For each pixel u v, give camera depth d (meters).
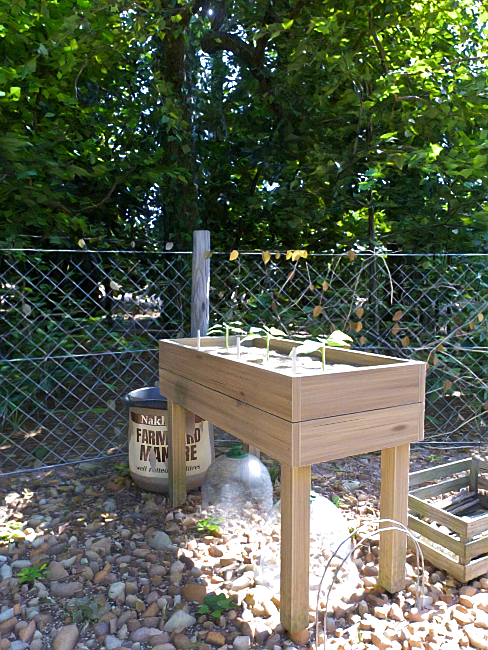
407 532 1.146
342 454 1.107
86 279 7.166
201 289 2.288
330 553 1.459
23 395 2.307
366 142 3.549
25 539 1.539
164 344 1.711
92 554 1.452
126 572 1.389
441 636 1.128
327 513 1.738
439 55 3.479
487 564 1.331
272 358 1.526
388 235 3.538
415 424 1.214
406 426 1.199
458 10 3.094
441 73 2.806
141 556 1.463
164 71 5.409
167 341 1.700
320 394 1.066
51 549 1.479
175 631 1.129
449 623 1.154
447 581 1.291
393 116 3.291
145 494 1.876
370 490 1.931
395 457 1.225
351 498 1.819
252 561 1.438
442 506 1.635
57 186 5.441
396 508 1.238
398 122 3.323
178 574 1.359
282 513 1.119
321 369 1.340
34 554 1.448
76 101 3.096
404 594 1.273
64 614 1.187
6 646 1.077
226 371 1.297
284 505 1.110
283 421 1.064
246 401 1.207
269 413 1.118
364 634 1.137
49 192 2.946
